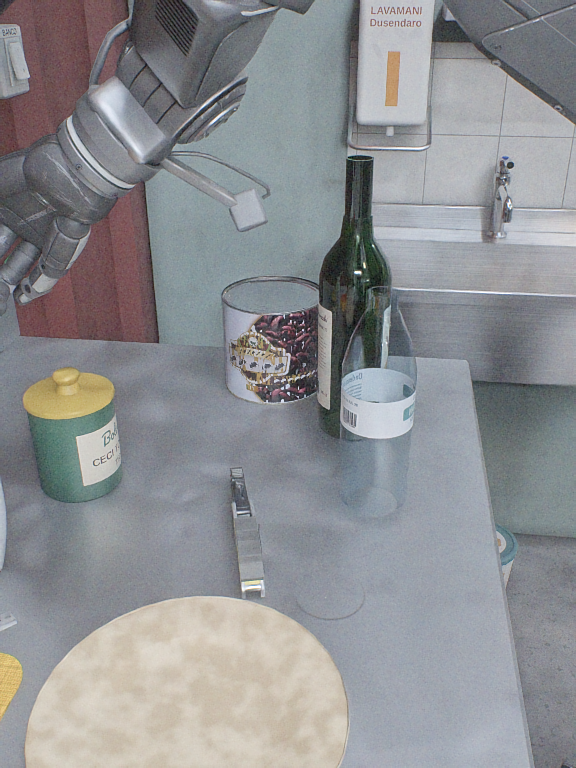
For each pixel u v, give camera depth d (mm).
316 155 1692
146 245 1821
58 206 515
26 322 1233
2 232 566
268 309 874
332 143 1676
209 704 526
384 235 1667
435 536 693
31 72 1141
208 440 837
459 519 715
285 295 916
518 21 249
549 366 1432
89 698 522
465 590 632
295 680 535
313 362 904
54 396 711
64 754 482
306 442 834
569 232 1680
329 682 528
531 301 1358
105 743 499
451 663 565
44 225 549
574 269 1619
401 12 1441
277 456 809
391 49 1474
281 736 502
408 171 1674
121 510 728
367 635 589
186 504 736
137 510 728
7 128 1138
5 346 1041
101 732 506
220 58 371
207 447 825
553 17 239
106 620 603
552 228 1681
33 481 769
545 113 1585
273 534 696
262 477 775
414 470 786
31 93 1153
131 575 649
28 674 557
